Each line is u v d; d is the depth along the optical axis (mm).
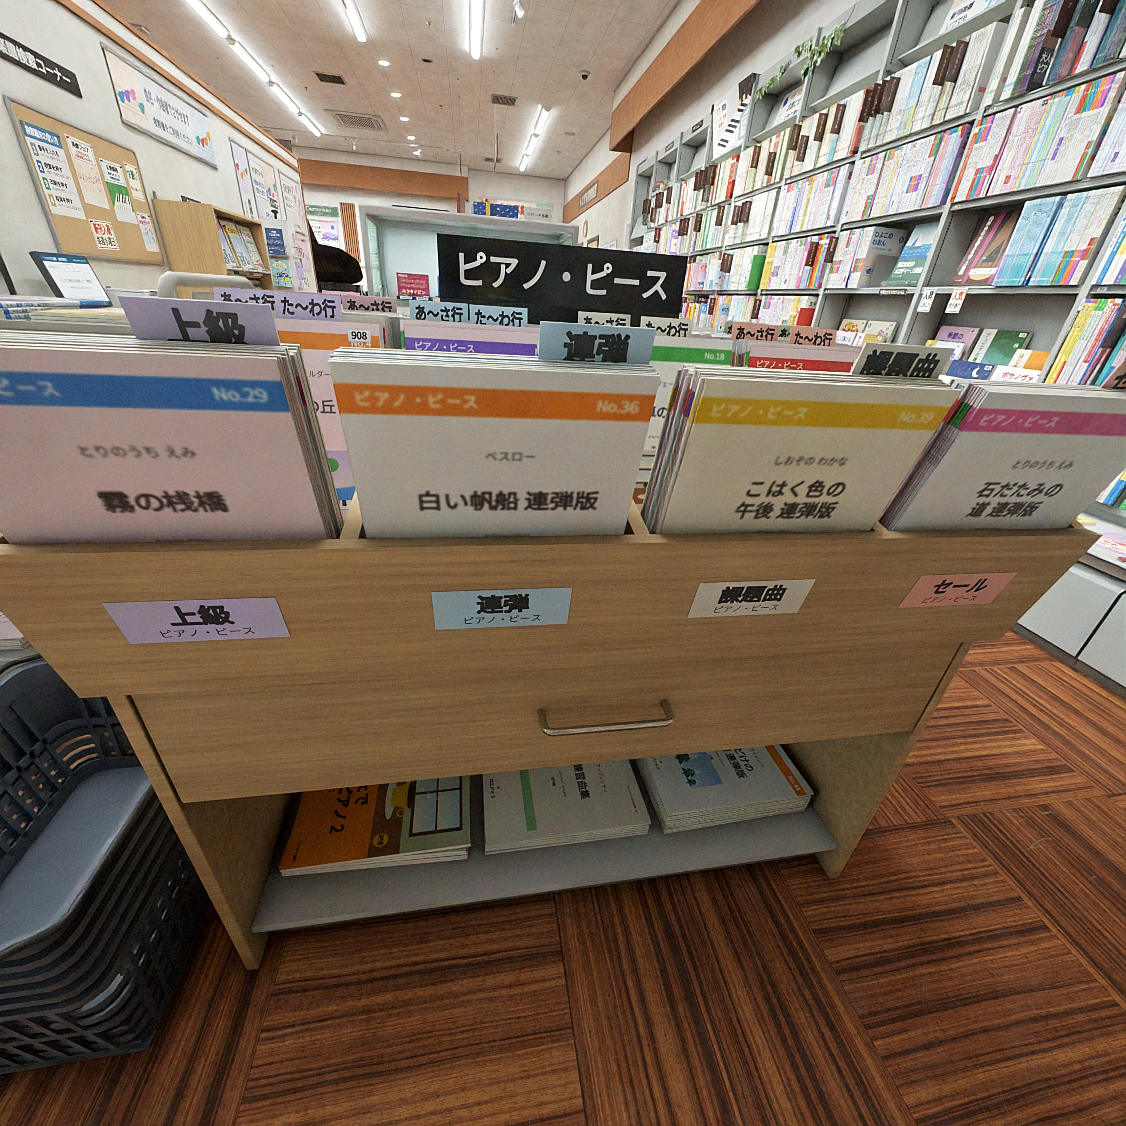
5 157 2223
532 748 634
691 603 507
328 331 660
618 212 8249
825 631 575
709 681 629
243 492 370
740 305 4151
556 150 10138
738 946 842
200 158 3843
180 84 3588
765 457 420
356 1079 671
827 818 955
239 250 3811
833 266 3083
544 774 983
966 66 2229
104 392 309
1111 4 1704
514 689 580
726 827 943
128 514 369
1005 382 455
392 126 9356
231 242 3714
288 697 531
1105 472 496
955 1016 774
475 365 338
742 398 379
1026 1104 690
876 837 1037
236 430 338
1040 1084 709
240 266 3730
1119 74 1706
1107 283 1757
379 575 422
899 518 499
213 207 3343
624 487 420
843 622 569
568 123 8545
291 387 333
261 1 5438
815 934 866
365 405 340
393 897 797
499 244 747
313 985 758
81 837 811
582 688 598
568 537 443
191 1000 733
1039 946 870
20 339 297
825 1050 729
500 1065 693
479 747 617
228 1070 670
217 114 4132
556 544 429
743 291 4145
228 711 527
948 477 468
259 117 9359
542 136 9327
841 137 2984
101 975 563
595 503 427
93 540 379
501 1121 645
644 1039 727
